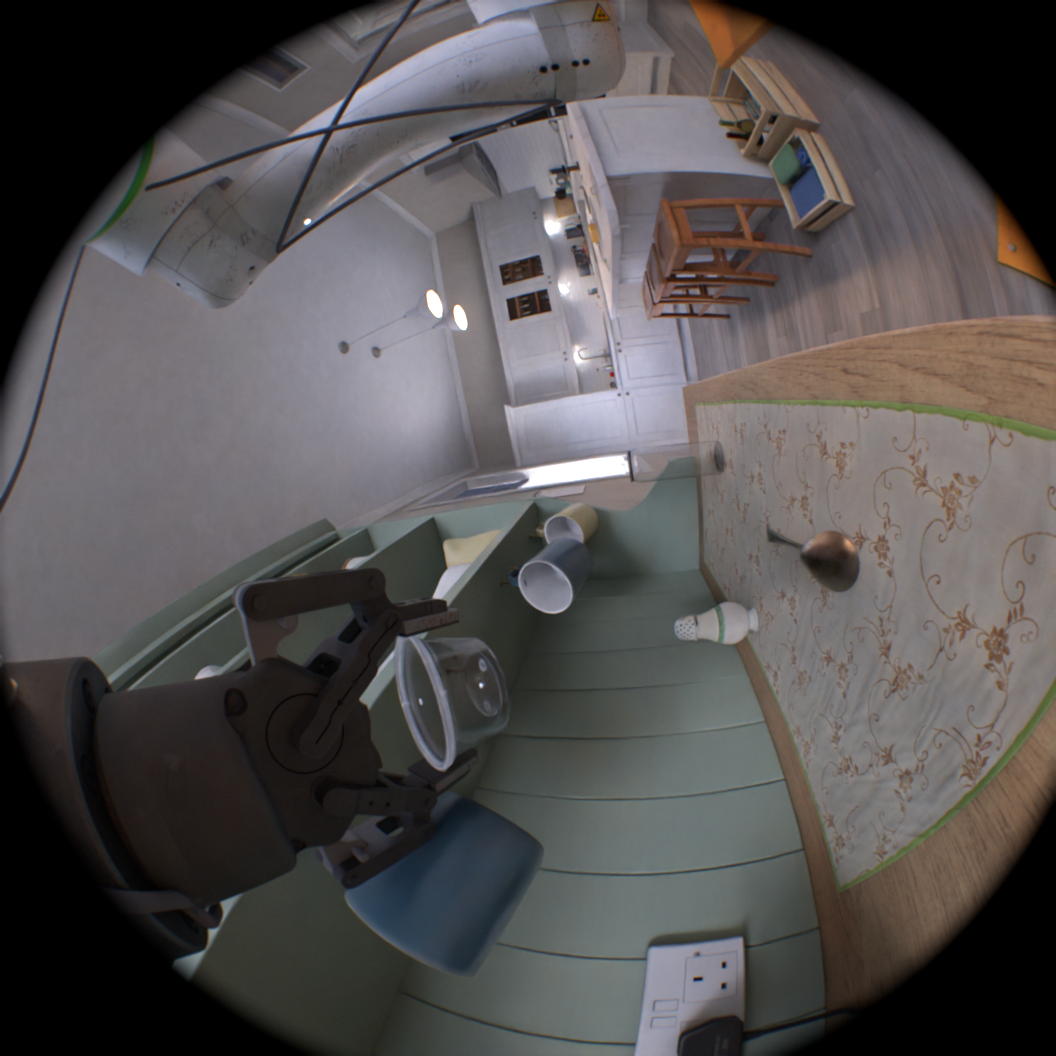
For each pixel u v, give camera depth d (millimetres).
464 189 2453
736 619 384
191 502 1029
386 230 2383
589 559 494
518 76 87
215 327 998
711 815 252
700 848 221
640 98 522
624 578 804
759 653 385
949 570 86
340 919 103
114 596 575
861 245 489
